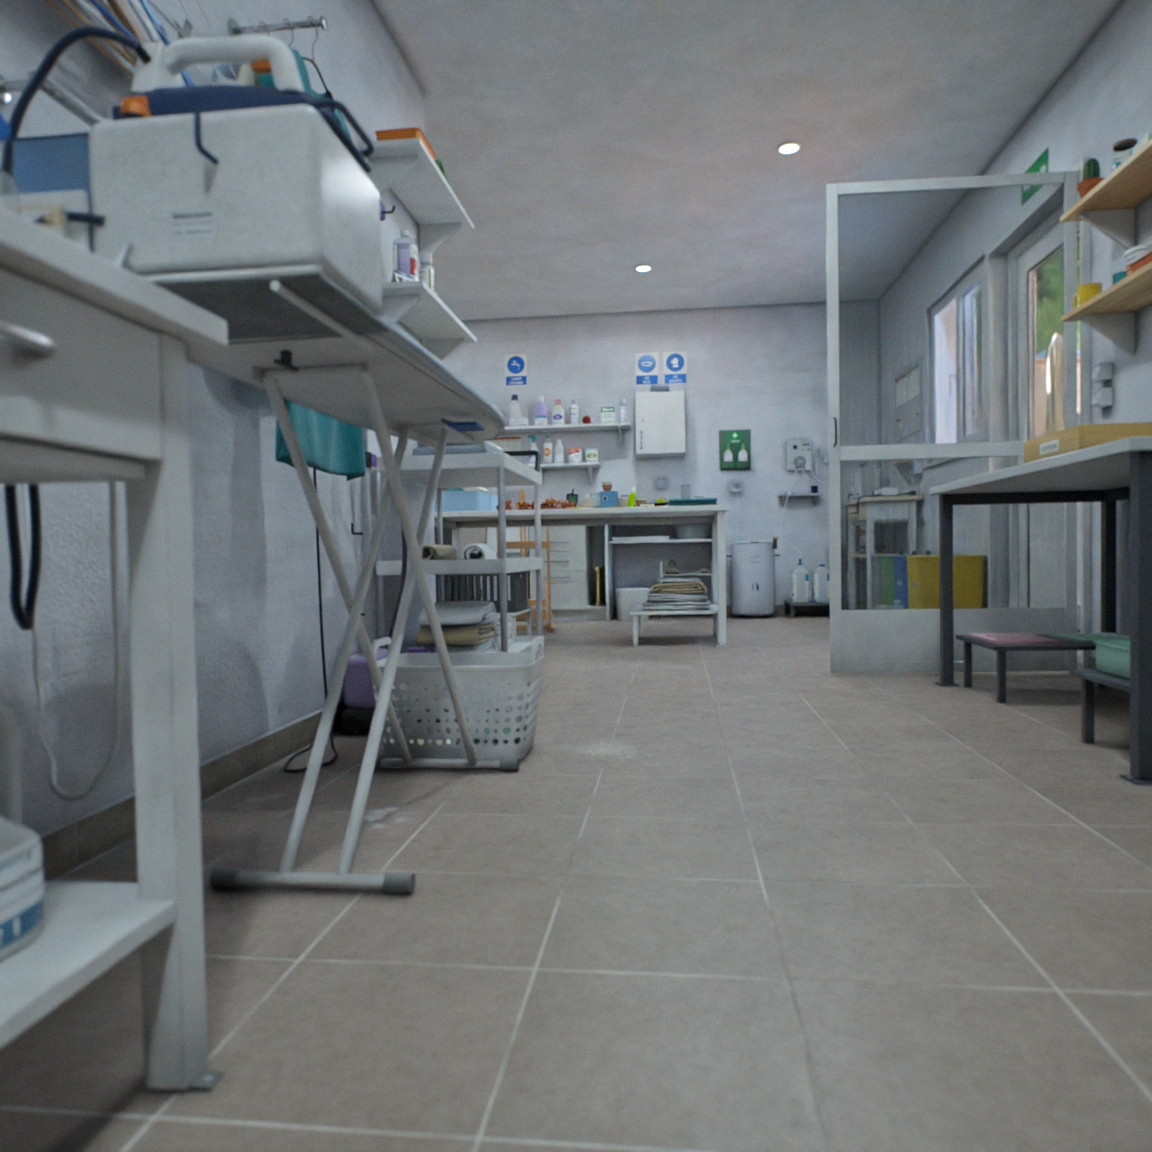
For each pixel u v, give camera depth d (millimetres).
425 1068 901
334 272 1019
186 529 881
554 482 7340
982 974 1077
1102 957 1116
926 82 3736
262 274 964
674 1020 984
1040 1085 854
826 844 1561
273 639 2277
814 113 3985
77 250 682
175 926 859
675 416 6903
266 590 2242
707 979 1077
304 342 1273
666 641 5149
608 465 7280
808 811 1760
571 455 7133
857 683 3416
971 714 2744
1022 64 3610
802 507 7100
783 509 6920
